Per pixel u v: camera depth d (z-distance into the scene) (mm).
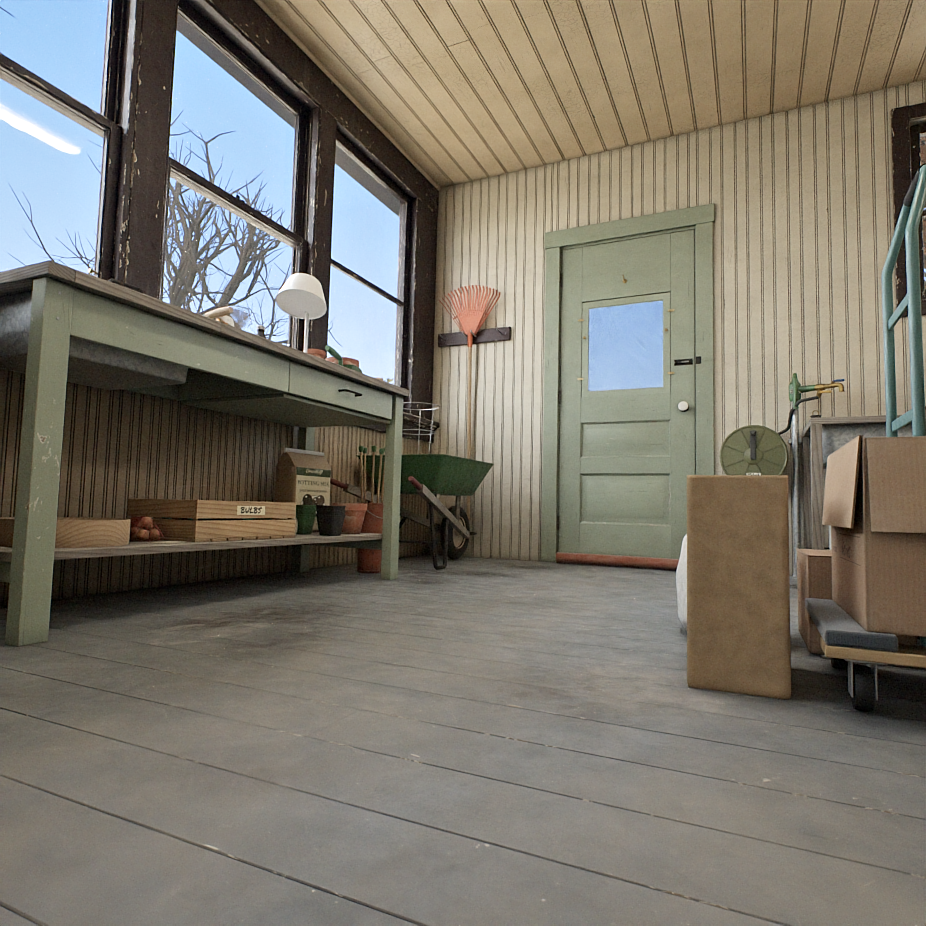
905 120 3263
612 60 3169
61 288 1440
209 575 2567
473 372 4251
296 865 560
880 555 1001
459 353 4308
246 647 1397
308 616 1798
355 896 518
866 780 772
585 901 519
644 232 3801
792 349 3420
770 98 3435
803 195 3456
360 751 823
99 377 1800
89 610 1810
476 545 4141
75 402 2069
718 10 2837
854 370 3286
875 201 3307
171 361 1718
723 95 3412
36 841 588
